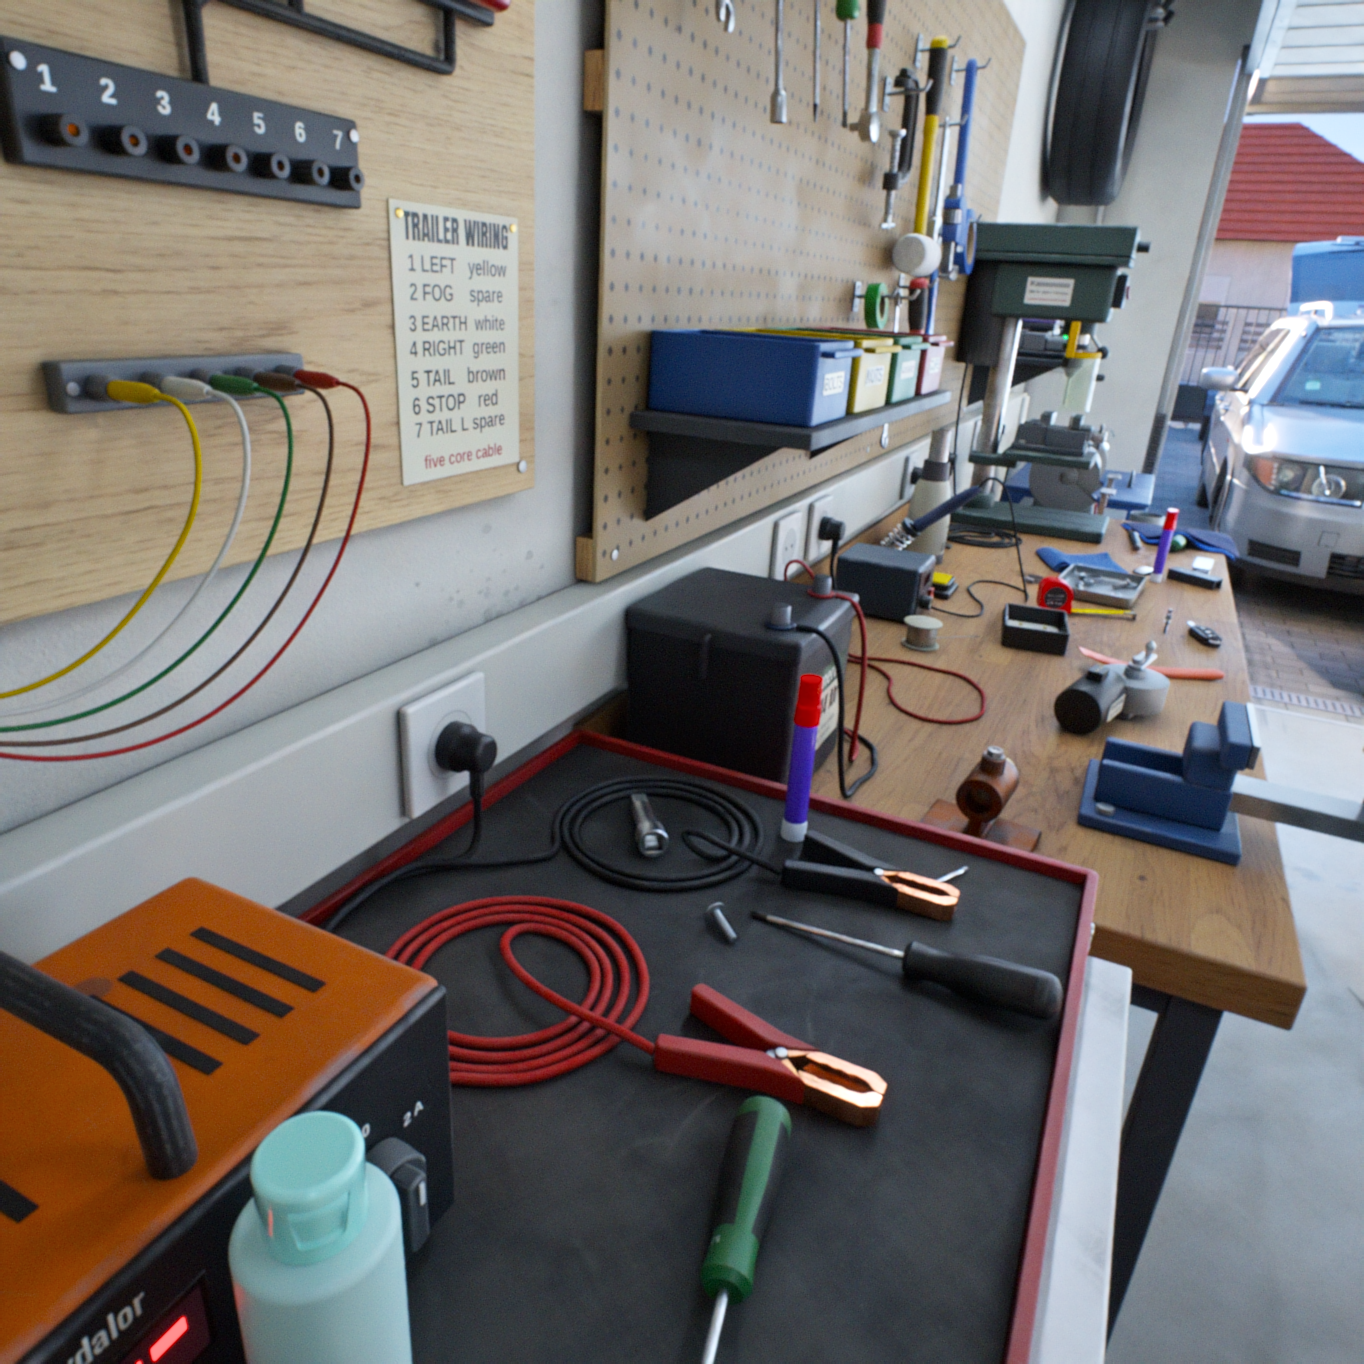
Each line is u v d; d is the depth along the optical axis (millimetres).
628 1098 500
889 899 669
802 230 1145
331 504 576
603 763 848
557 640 797
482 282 653
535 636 765
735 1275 392
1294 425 4728
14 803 459
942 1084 522
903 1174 467
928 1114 502
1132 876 838
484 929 623
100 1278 263
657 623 880
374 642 662
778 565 1242
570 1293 402
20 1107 311
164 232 446
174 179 433
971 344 2074
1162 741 1109
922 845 751
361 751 608
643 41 756
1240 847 869
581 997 569
